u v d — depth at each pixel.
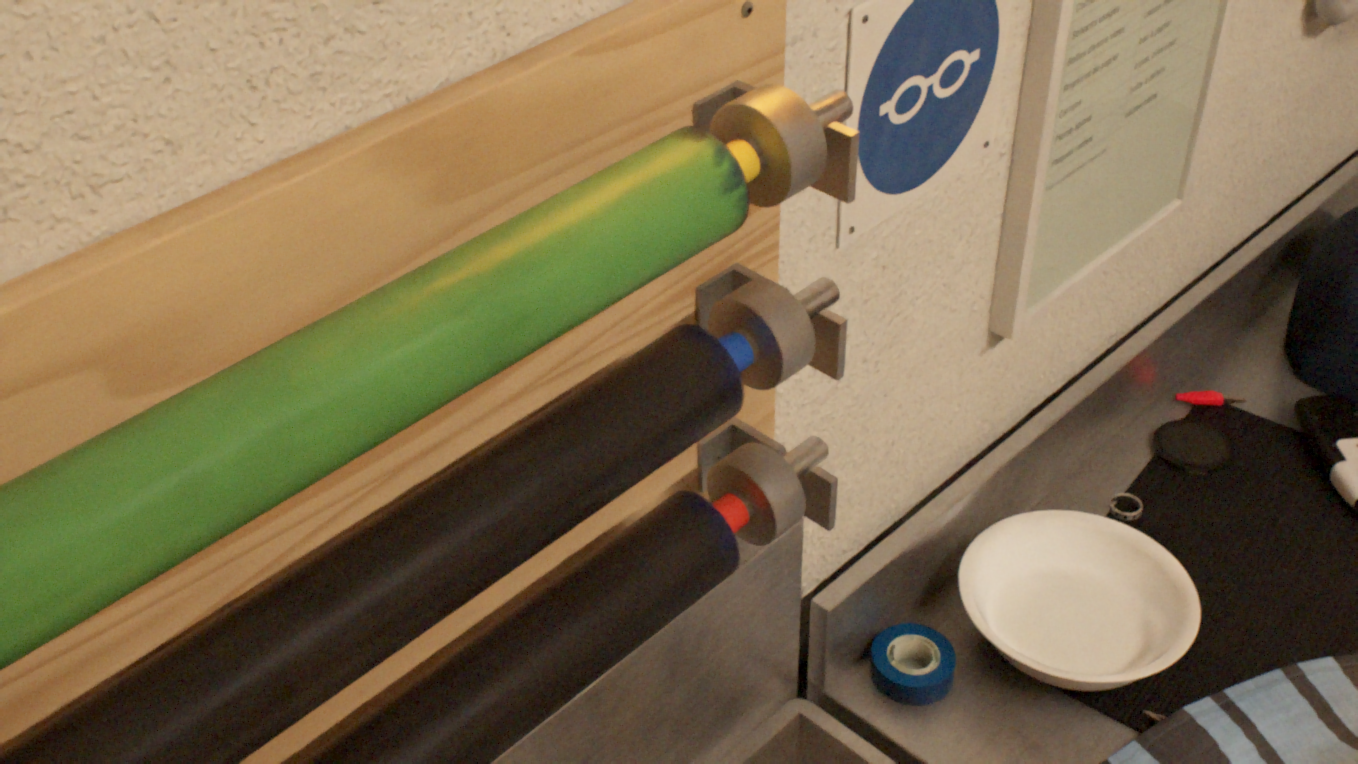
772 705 1.033
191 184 0.565
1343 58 1.382
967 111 0.942
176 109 0.547
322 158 0.585
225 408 0.522
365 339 0.552
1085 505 1.219
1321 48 1.333
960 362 1.091
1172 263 1.302
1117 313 1.262
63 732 0.548
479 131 0.632
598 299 0.615
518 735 0.707
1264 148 1.339
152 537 0.501
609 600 0.737
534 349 0.605
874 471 1.066
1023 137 1.001
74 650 0.594
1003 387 1.162
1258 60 1.246
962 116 0.941
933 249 0.993
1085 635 1.098
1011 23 0.943
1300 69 1.320
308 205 0.584
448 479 0.647
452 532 0.627
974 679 1.084
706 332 0.722
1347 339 1.281
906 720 1.057
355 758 0.664
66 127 0.521
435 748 0.676
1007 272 1.063
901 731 1.050
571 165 0.681
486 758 0.696
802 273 0.891
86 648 0.598
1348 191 1.444
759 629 0.974
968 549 1.113
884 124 0.881
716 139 0.657
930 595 1.142
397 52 0.608
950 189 0.976
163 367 0.568
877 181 0.901
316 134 0.596
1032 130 0.993
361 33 0.591
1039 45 0.960
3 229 0.520
